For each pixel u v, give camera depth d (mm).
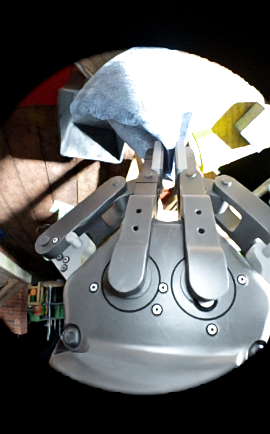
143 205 67
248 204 66
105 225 88
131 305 50
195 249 51
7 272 1986
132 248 53
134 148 158
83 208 77
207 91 225
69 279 58
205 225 57
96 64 171
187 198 66
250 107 251
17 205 1361
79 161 1091
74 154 724
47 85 615
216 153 238
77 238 70
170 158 108
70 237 68
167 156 106
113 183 83
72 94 699
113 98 108
